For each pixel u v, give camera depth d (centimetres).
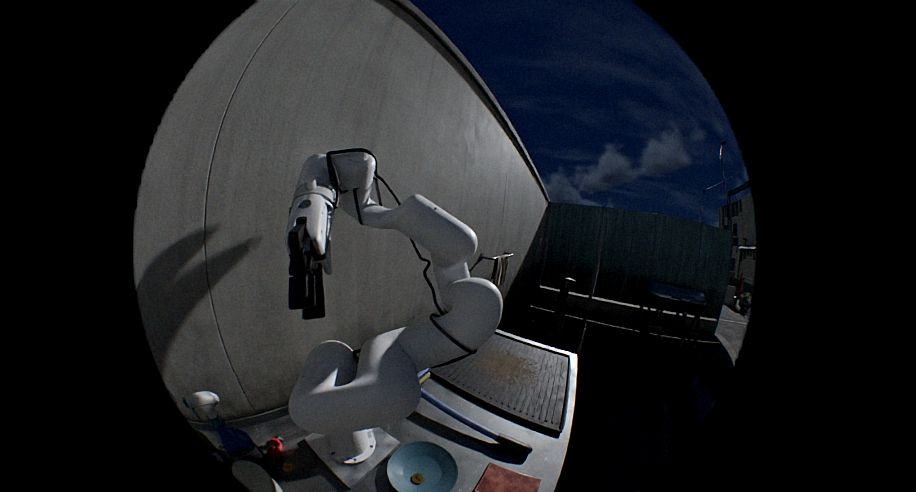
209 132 15.4
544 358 73.8
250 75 17.4
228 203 22.9
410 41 46.1
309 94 30.1
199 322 17.9
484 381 60.4
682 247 198.8
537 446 32.6
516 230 176.2
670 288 169.2
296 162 32.9
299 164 33.5
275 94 24.1
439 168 72.3
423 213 32.8
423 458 30.1
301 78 27.0
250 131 22.9
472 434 38.5
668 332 192.4
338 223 44.1
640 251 256.2
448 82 66.8
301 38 21.6
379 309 58.7
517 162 154.8
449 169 77.6
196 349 15.9
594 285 313.2
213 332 20.5
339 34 28.2
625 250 274.9
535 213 250.4
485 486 22.4
